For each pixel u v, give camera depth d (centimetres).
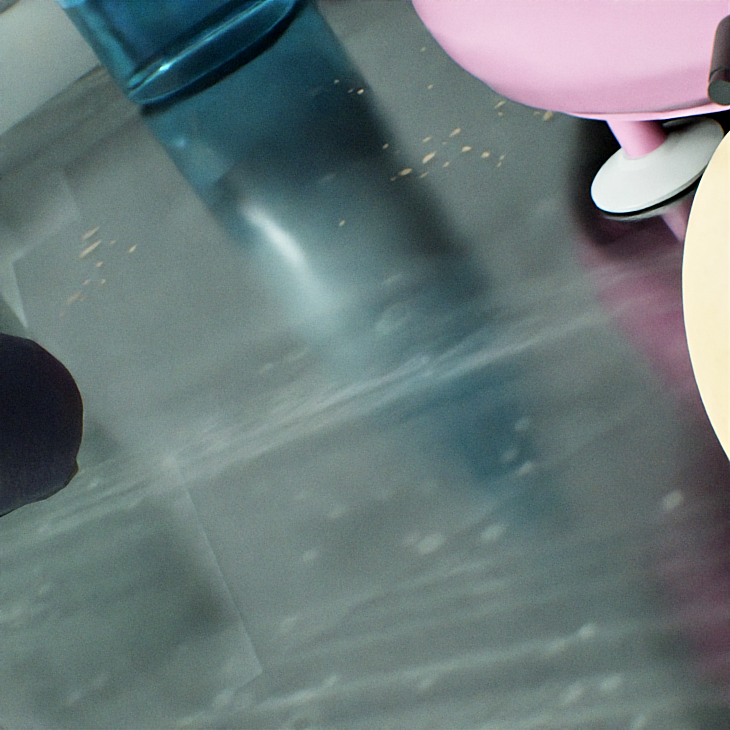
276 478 39.2
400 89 54.3
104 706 35.6
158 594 38.1
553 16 36.0
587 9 35.2
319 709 31.5
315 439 39.6
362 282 44.7
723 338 23.0
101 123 70.5
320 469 38.4
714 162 23.3
